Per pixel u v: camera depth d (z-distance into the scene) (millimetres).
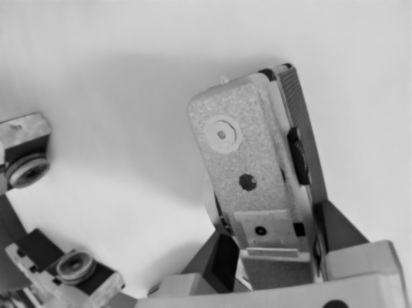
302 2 104
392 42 92
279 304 53
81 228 299
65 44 188
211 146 79
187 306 67
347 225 79
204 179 113
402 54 92
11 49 234
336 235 77
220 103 73
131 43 157
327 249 78
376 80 101
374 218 123
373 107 105
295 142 77
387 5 88
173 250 221
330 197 132
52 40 196
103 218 259
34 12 196
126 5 148
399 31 89
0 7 222
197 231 195
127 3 147
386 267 55
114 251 280
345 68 105
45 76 219
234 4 119
